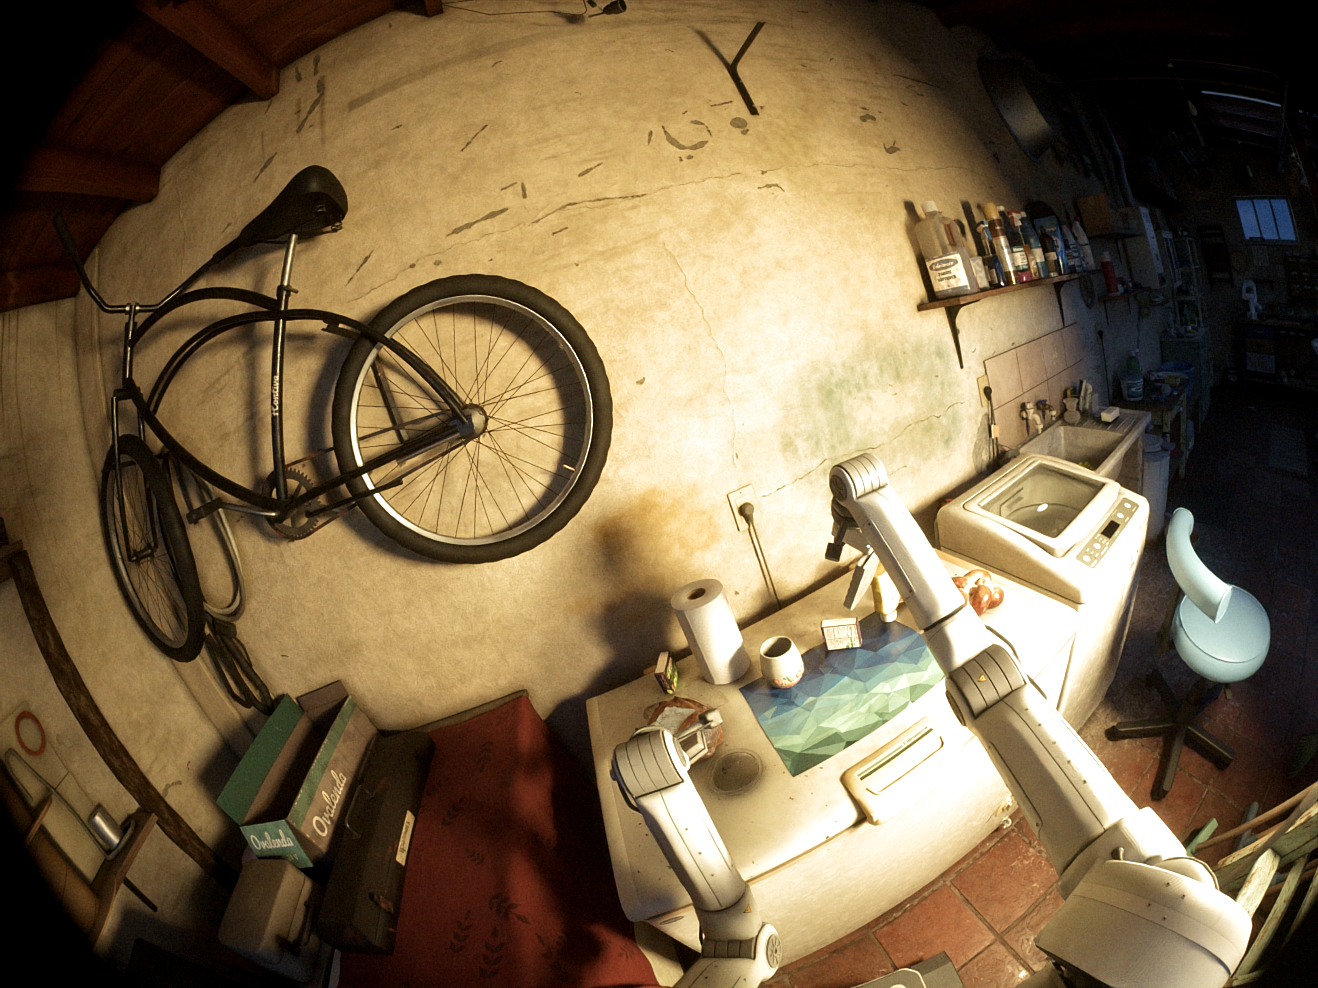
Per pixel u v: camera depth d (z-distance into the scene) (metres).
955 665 0.465
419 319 0.883
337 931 0.322
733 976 0.303
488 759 0.874
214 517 0.712
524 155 0.851
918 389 1.310
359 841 0.540
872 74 1.017
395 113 0.698
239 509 0.610
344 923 0.336
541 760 0.930
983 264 1.262
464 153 0.802
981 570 0.882
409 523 0.855
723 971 0.310
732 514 1.212
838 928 0.737
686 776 0.451
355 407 0.744
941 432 1.375
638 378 1.066
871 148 1.086
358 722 0.941
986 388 1.379
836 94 1.010
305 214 0.576
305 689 0.948
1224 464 1.487
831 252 1.130
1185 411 1.562
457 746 0.943
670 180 0.968
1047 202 1.372
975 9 0.795
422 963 0.340
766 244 1.075
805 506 1.272
